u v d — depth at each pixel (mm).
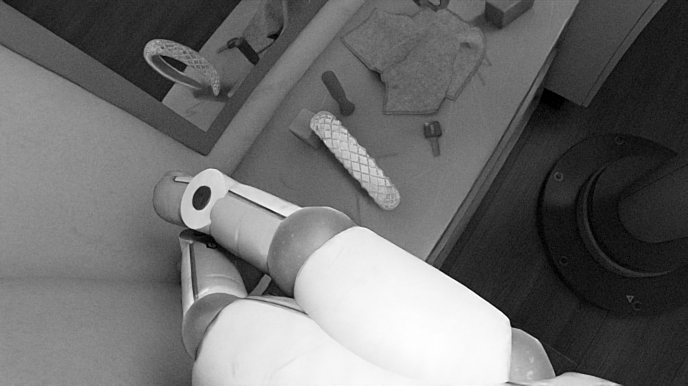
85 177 311
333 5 485
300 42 479
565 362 794
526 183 928
